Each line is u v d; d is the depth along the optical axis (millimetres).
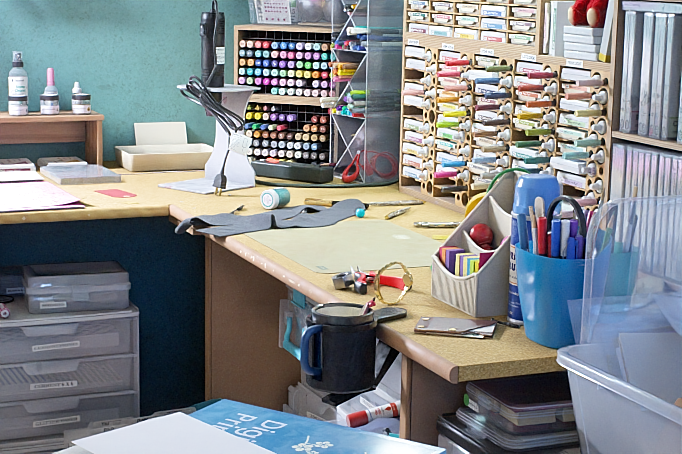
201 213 2714
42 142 3313
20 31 3270
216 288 2953
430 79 2862
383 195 2969
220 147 3090
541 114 2456
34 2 3270
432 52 2845
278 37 3290
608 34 2280
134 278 3482
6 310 2825
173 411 2911
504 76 2583
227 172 3087
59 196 2847
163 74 3419
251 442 1490
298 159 3307
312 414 2875
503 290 1958
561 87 2416
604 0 2300
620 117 2238
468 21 2704
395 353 1948
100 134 3243
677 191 2115
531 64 2499
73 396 2897
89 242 3422
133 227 3458
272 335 3022
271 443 1487
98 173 3094
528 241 1825
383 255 2350
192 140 3477
